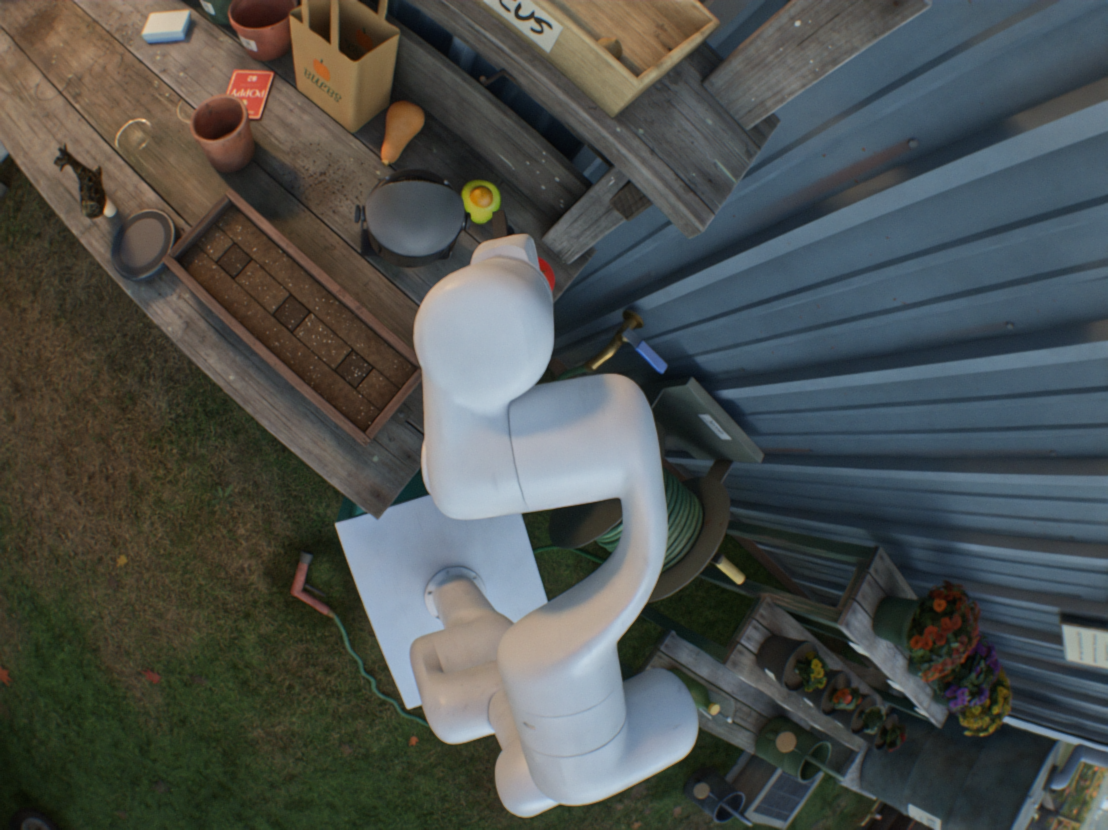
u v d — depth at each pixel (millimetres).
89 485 1264
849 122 470
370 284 783
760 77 381
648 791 1873
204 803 1265
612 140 388
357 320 695
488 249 373
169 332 667
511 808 375
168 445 1380
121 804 1133
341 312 688
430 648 648
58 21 561
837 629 1903
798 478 1294
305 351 668
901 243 553
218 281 629
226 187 706
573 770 292
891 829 2348
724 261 800
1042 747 993
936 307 577
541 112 803
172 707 1291
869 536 1259
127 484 1312
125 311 1343
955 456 767
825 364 862
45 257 1225
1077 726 1066
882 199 500
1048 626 854
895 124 432
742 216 725
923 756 1366
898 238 550
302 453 732
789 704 1293
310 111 757
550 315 263
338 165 772
